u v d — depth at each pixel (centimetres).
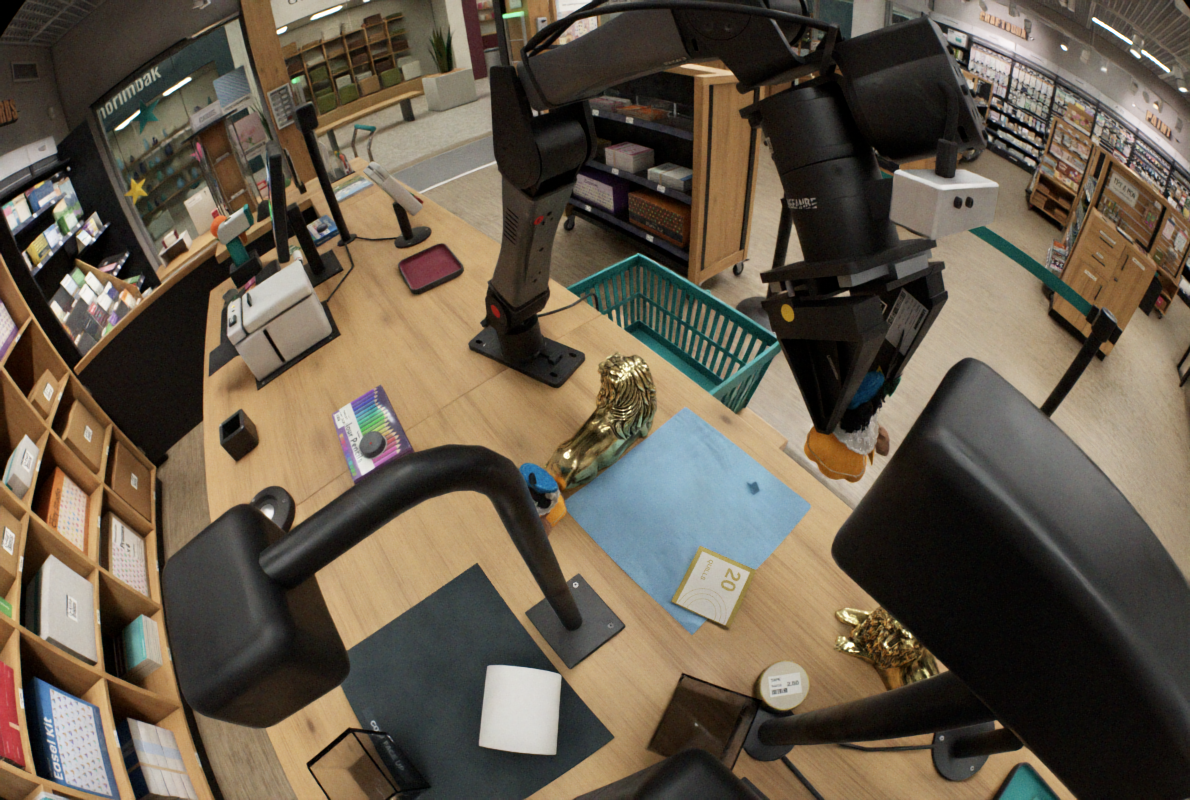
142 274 232.3
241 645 12.6
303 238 89.3
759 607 46.0
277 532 18.4
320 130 506.0
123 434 144.5
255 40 192.6
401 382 70.8
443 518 55.3
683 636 44.9
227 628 13.0
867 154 19.4
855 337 20.3
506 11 353.3
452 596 48.6
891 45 13.1
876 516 10.4
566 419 63.8
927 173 14.8
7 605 32.4
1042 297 230.0
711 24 17.8
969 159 441.4
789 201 23.1
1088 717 5.1
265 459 62.9
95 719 50.3
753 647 43.3
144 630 103.3
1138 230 127.7
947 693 12.1
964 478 7.6
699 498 54.9
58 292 120.3
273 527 18.3
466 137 456.4
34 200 75.8
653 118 172.3
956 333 204.3
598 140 220.3
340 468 60.9
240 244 98.0
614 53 23.6
